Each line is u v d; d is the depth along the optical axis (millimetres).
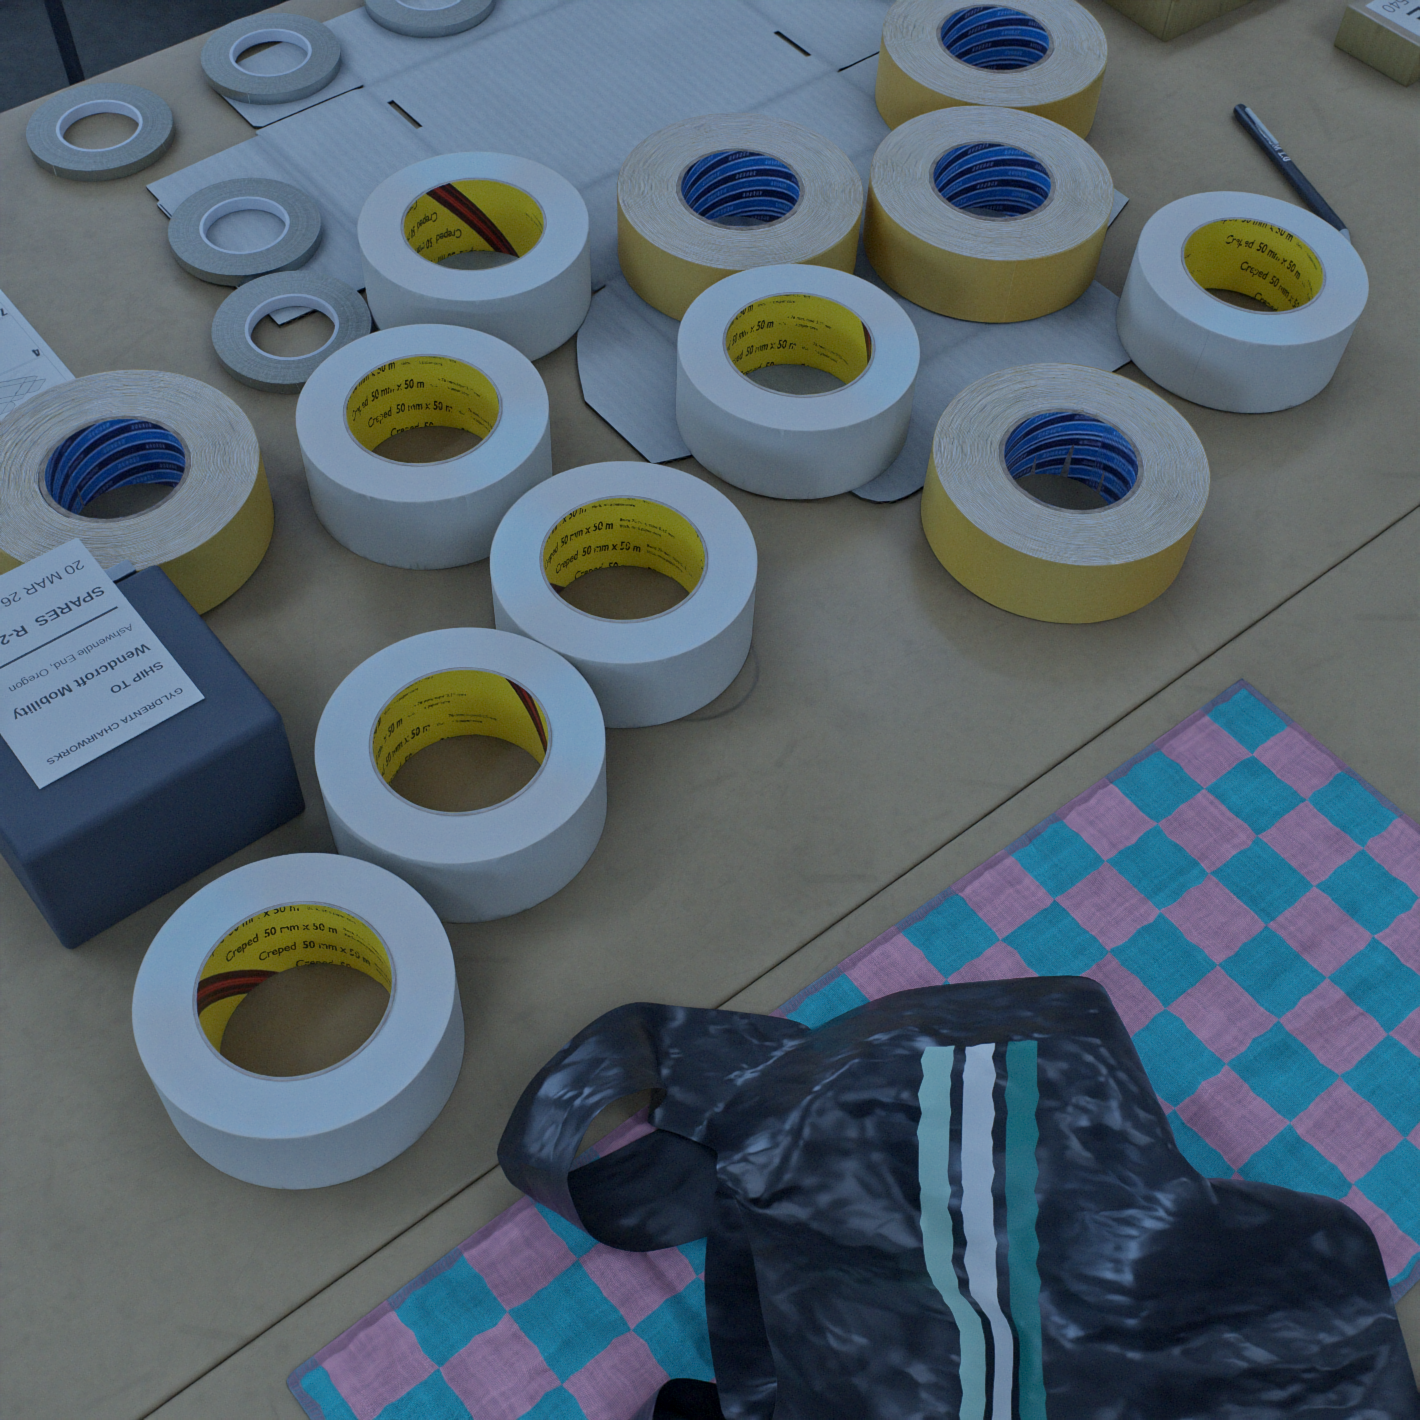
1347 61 1199
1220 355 970
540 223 1012
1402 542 947
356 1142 702
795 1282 650
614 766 849
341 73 1154
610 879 812
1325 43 1210
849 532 940
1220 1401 673
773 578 920
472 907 786
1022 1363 684
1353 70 1193
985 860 824
